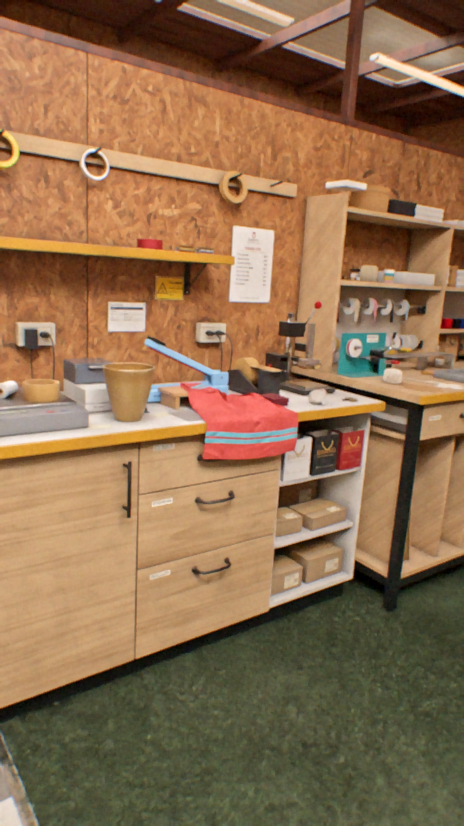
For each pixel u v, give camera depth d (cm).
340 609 232.2
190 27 413.3
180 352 230.2
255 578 205.0
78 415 157.5
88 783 147.8
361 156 262.5
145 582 177.7
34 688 163.5
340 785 151.1
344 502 238.2
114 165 197.0
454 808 146.6
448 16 371.8
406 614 231.8
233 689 183.9
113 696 177.4
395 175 277.6
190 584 188.3
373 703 181.0
